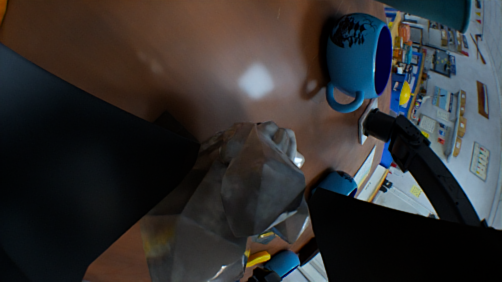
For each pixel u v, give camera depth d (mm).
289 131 94
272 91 152
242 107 143
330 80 179
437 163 151
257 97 147
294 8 125
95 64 72
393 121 253
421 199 1465
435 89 1920
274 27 125
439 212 122
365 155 439
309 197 306
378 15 209
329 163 289
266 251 321
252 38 121
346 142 298
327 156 271
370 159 496
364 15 116
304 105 184
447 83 1710
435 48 2086
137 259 150
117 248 129
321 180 302
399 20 821
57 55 53
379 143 518
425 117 1931
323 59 171
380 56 166
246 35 117
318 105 198
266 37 126
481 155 762
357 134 320
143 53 87
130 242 136
